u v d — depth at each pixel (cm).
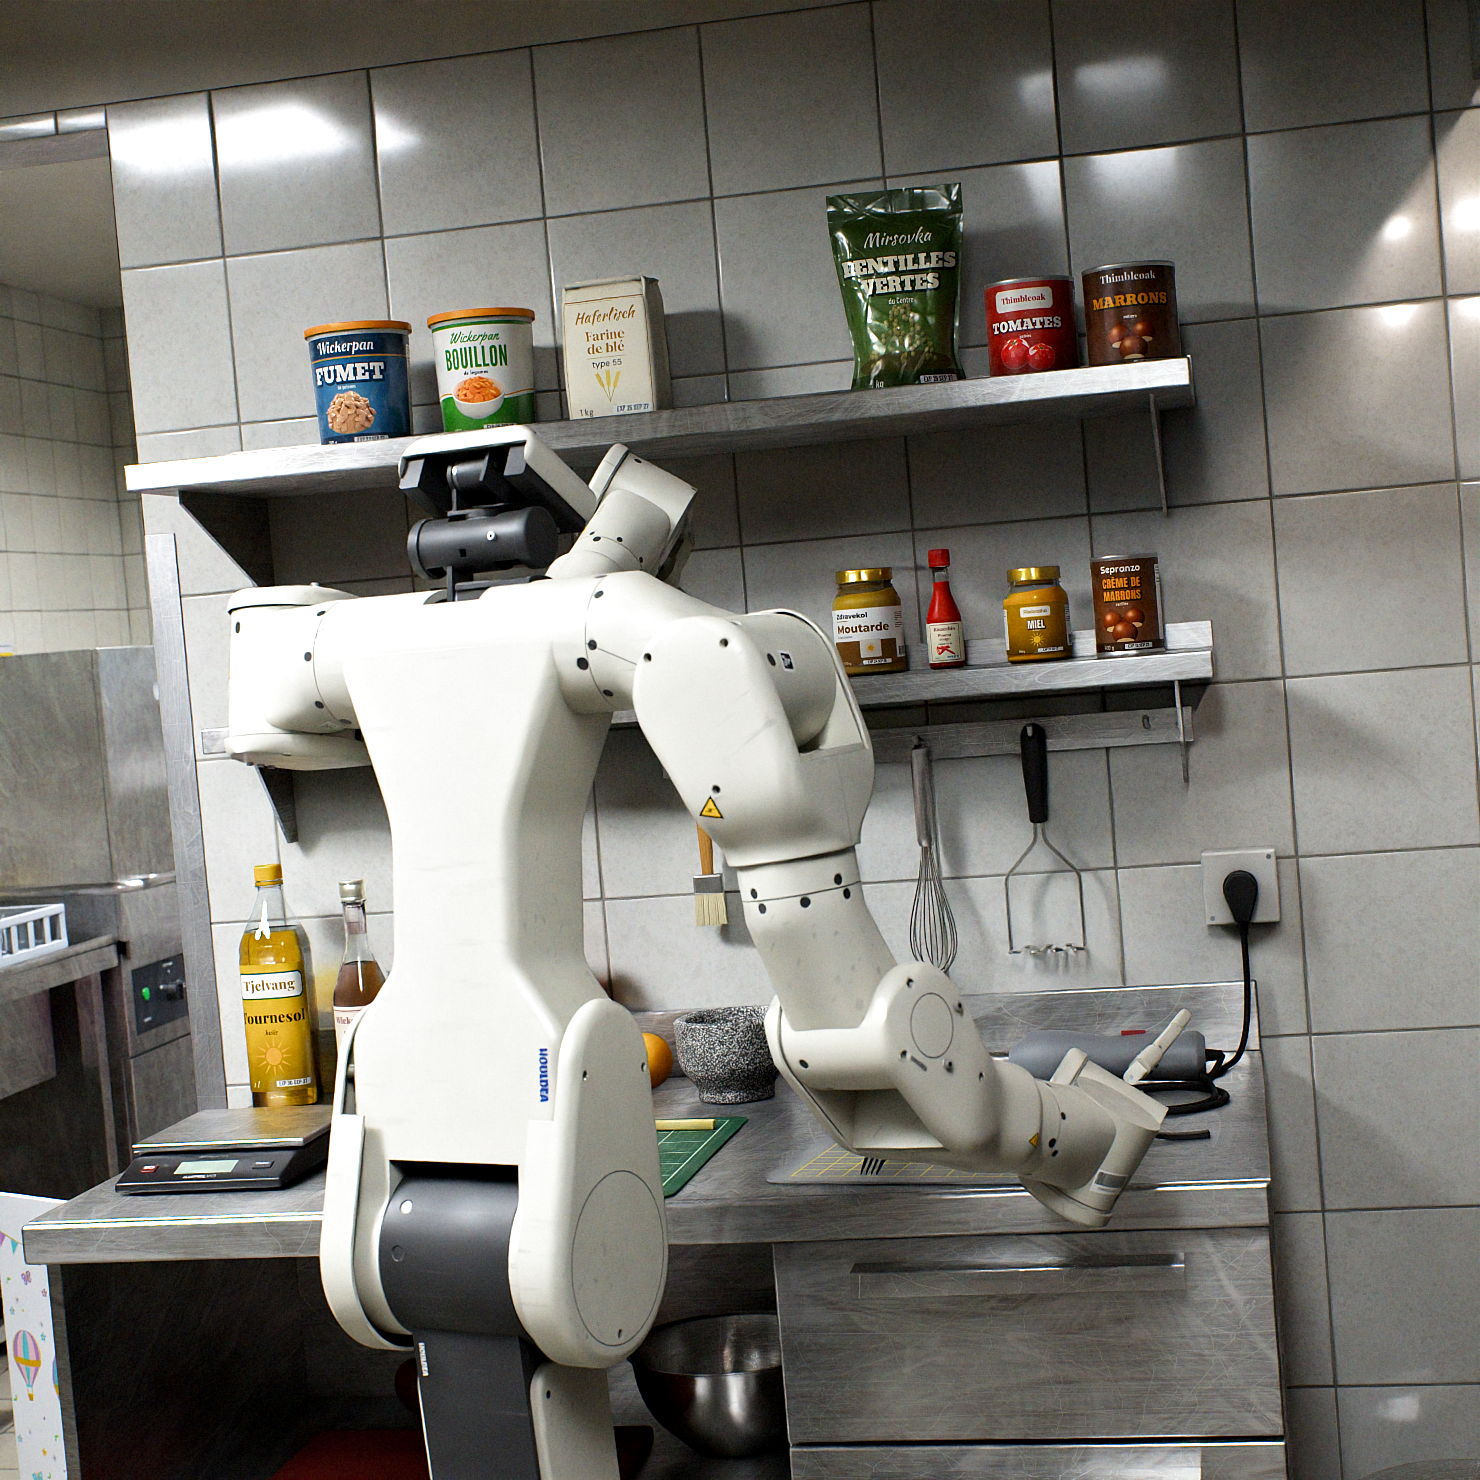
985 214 279.7
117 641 686.5
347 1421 292.2
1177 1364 220.3
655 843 291.7
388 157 293.3
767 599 287.3
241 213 297.3
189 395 300.0
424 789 182.5
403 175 293.0
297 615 192.5
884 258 270.5
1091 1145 189.9
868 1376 226.1
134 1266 259.8
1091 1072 202.0
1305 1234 279.3
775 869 171.2
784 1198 224.7
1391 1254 277.6
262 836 301.6
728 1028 268.9
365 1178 183.8
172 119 298.4
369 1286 181.8
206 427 300.0
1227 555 276.6
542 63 288.8
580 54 287.9
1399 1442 278.6
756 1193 227.6
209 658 301.6
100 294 665.8
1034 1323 222.7
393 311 294.3
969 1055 176.4
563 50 288.3
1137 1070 213.8
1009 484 280.9
